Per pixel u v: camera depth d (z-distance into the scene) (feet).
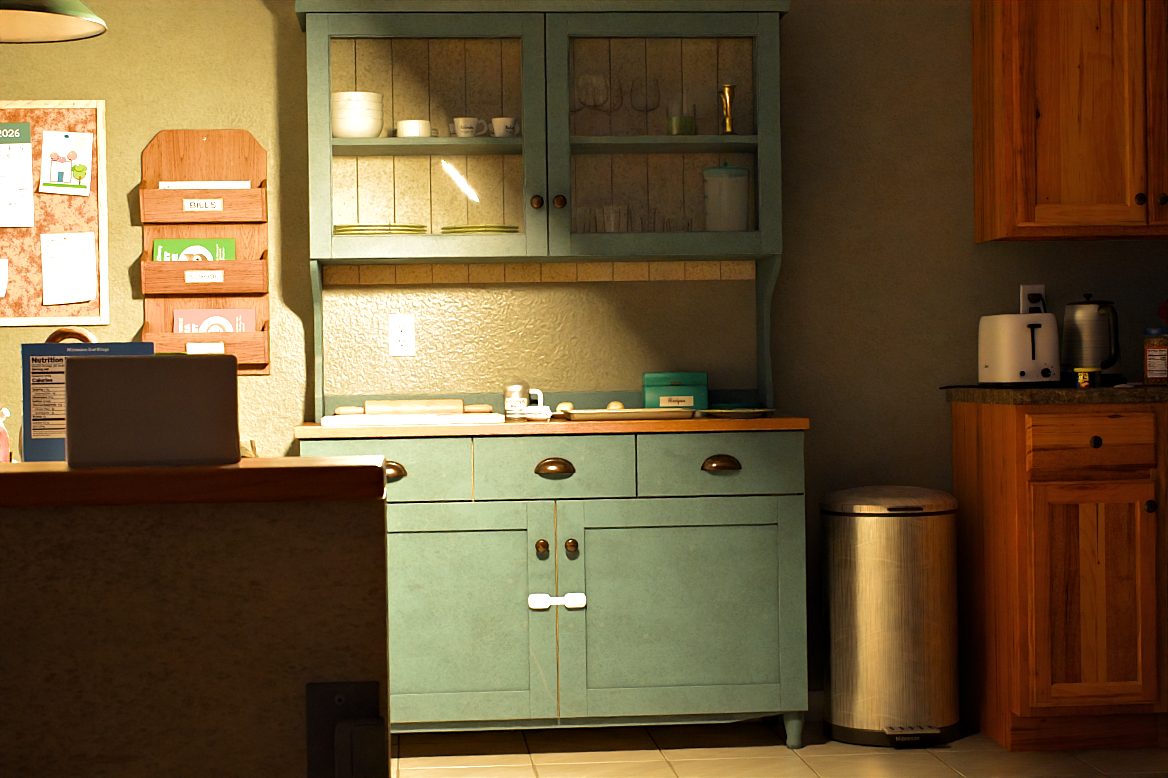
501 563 16.922
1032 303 18.698
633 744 17.551
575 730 18.269
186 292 17.889
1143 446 16.688
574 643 16.949
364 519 4.798
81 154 17.972
